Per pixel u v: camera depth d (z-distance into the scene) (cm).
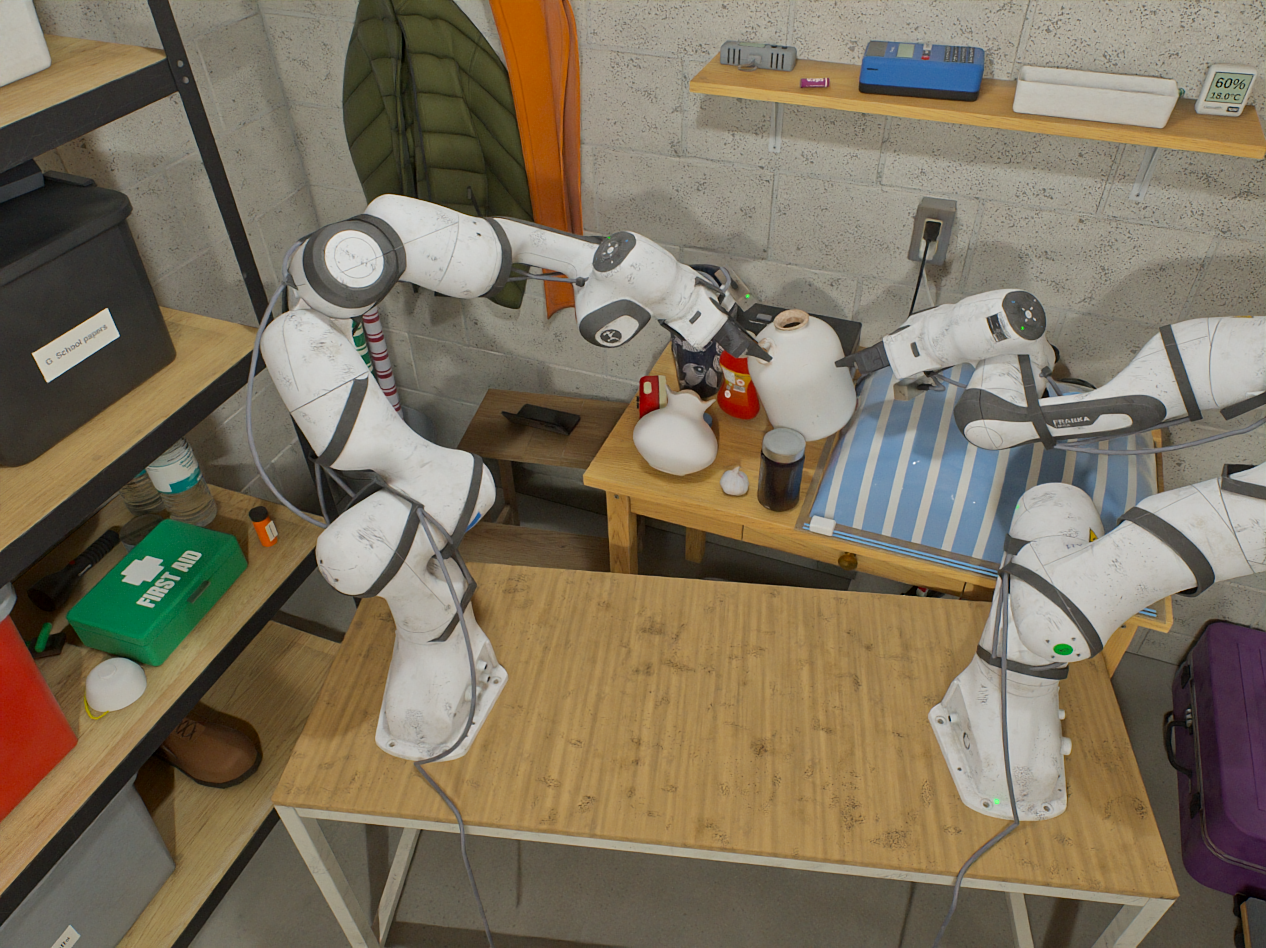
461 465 120.4
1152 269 168.6
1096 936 178.2
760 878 187.4
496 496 275.0
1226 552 97.6
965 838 120.9
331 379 110.4
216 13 192.2
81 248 129.5
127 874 165.9
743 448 174.1
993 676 121.9
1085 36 149.6
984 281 181.6
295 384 110.0
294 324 109.7
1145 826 121.9
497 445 216.4
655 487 166.2
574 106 181.8
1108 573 102.3
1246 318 106.1
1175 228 163.1
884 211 180.1
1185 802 194.2
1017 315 118.1
